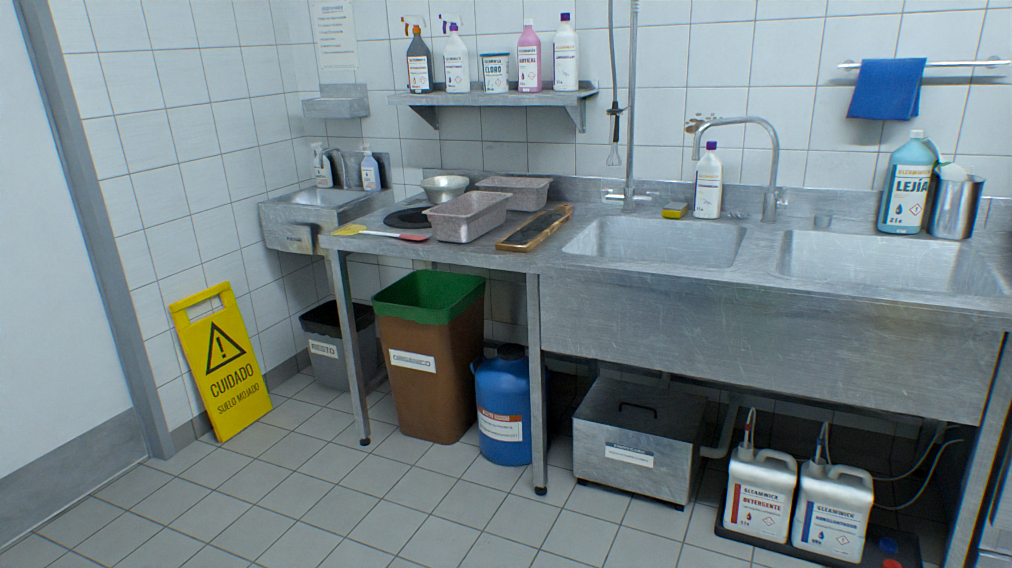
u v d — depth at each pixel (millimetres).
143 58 2212
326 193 2887
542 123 2430
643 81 2215
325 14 2674
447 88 2360
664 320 1755
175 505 2239
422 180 2582
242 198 2673
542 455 2135
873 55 1901
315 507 2197
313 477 2350
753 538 1931
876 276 1937
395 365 2430
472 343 2483
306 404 2833
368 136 2803
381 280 3065
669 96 2194
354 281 3145
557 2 2248
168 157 2344
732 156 2173
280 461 2450
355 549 2006
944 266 1850
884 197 1916
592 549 1962
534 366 2020
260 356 2872
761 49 2023
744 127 2125
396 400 2508
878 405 1583
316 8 2683
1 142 1925
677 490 2055
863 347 1551
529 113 2439
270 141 2772
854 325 1542
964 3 1768
